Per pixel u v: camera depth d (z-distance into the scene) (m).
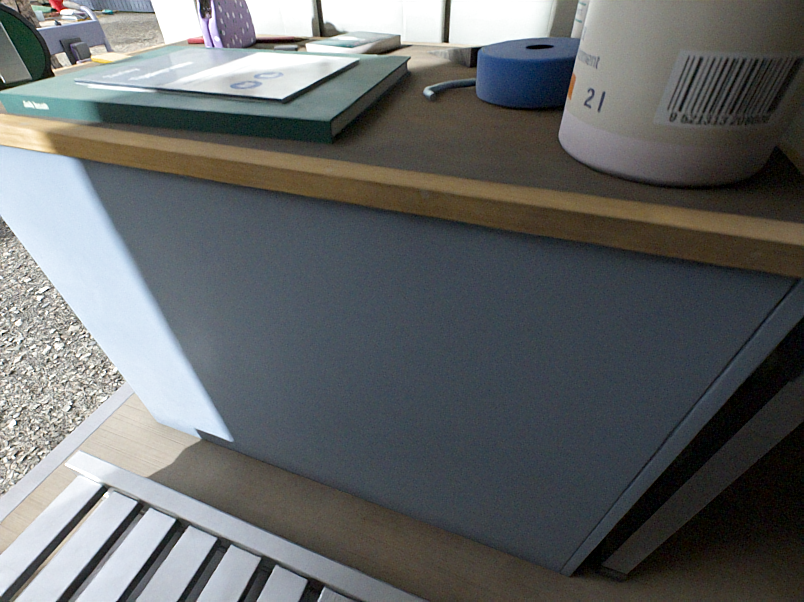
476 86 0.369
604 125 0.227
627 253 0.226
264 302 0.374
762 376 0.750
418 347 0.339
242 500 0.610
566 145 0.260
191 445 0.679
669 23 0.186
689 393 0.273
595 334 0.268
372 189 0.245
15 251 2.141
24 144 0.331
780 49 0.179
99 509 0.509
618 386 0.291
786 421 0.331
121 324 0.508
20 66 0.379
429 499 0.525
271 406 0.511
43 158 0.350
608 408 0.308
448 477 0.469
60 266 0.466
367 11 0.592
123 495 0.522
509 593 0.519
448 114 0.331
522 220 0.224
